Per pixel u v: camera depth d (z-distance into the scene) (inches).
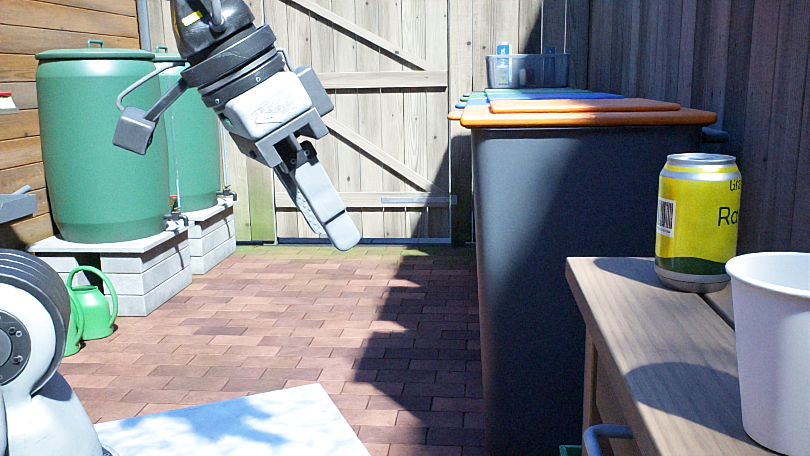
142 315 126.65
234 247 172.60
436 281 145.07
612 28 132.16
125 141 19.17
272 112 17.94
